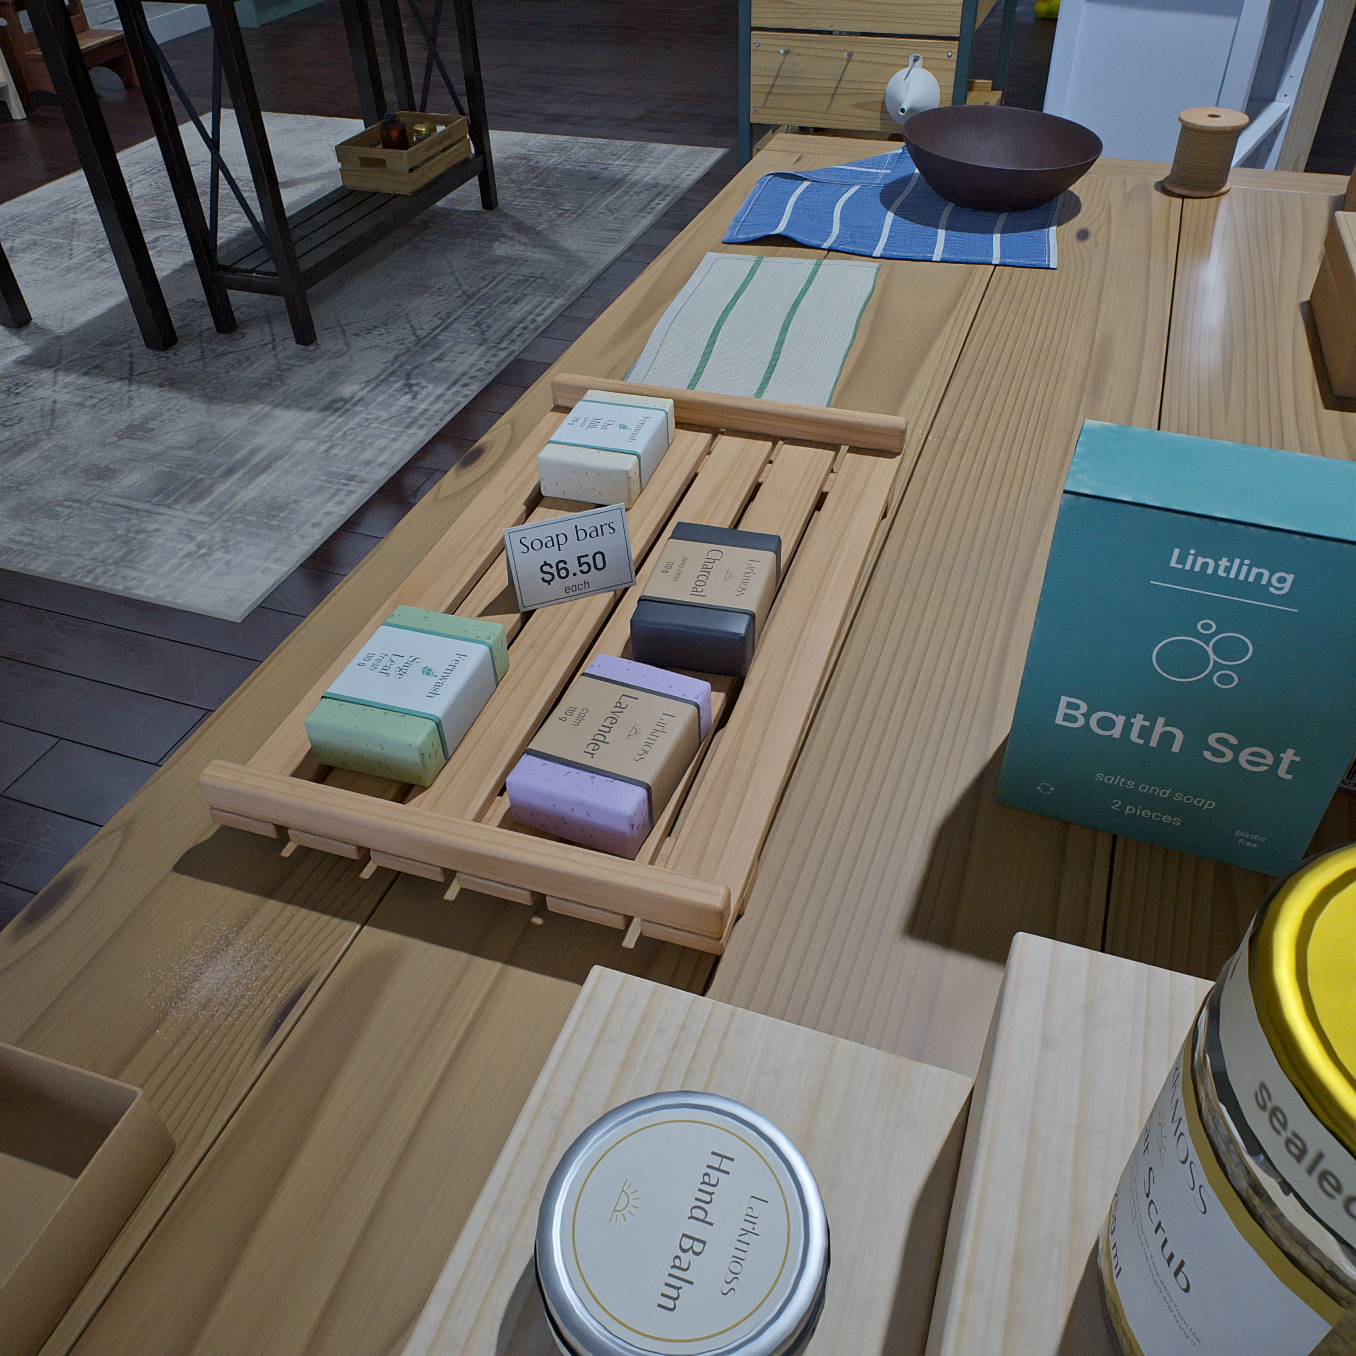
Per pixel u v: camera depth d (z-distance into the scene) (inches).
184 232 135.83
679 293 36.24
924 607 23.97
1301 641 15.67
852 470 26.57
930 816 19.59
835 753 20.81
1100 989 10.62
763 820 18.53
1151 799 18.37
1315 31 80.61
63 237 135.80
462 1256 11.66
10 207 144.51
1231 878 18.39
